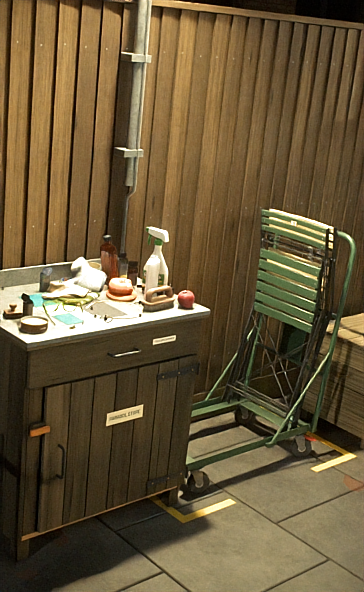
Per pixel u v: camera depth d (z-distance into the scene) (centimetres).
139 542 340.6
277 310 419.9
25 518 316.5
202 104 391.4
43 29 329.0
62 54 337.3
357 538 358.8
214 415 467.0
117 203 375.8
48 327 306.2
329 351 410.1
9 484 316.2
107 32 347.7
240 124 409.4
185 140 391.2
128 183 367.3
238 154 414.3
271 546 347.0
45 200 352.1
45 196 351.5
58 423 311.0
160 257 347.8
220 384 453.9
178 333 337.4
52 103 341.4
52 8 329.3
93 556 328.8
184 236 407.1
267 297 422.4
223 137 404.8
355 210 486.9
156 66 369.0
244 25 394.2
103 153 363.7
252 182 426.3
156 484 353.7
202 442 427.1
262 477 399.6
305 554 344.0
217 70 390.9
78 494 327.5
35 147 341.3
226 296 437.9
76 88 345.9
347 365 436.2
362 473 412.8
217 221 418.3
